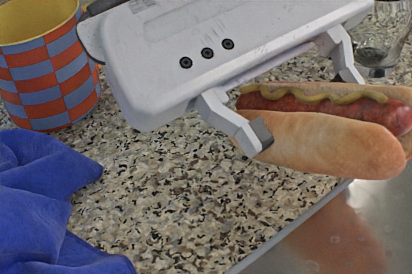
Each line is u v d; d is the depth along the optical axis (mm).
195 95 312
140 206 396
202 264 351
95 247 370
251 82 495
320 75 493
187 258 356
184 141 444
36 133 425
